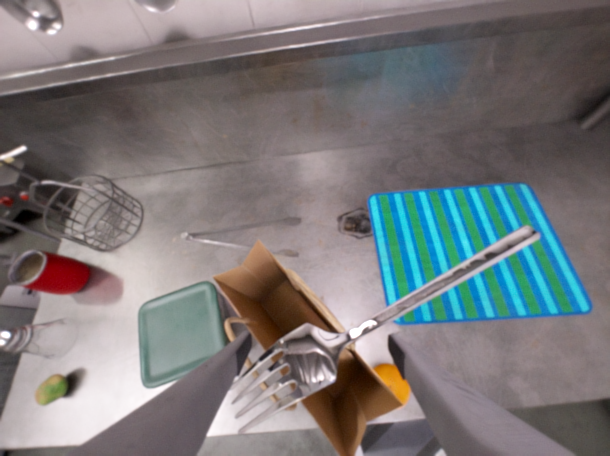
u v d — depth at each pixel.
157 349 0.413
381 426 0.859
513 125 0.667
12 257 1.516
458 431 0.060
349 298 0.516
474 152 0.648
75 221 0.622
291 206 0.625
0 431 0.463
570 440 0.936
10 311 1.072
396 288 0.512
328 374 0.099
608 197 0.562
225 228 0.591
